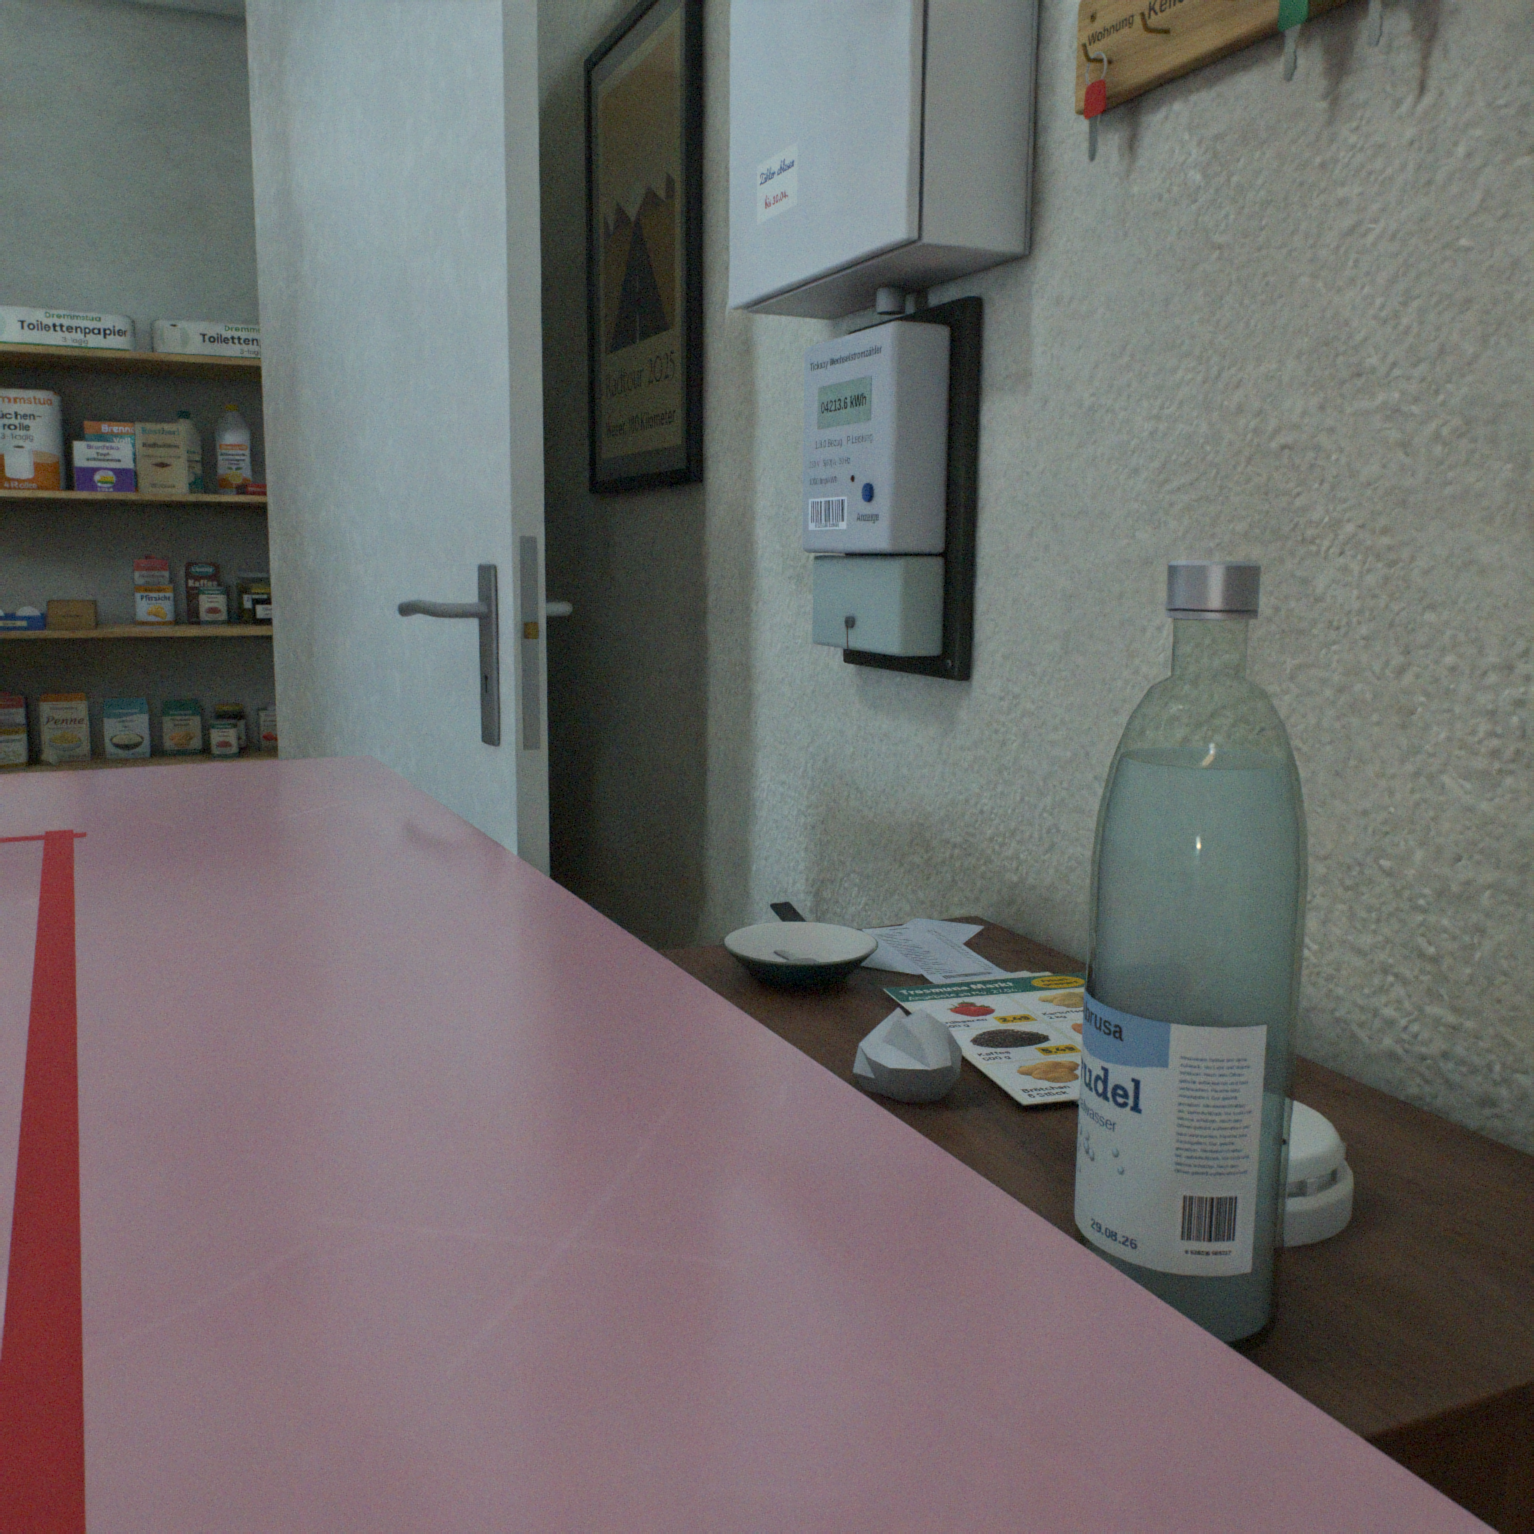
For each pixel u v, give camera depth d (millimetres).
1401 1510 293
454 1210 422
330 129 1848
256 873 860
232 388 4121
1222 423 896
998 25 1035
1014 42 1042
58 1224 411
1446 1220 634
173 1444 311
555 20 2161
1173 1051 502
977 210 1049
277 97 2014
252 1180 441
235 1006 609
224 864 884
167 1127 481
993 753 1157
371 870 871
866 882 1374
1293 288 836
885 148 1049
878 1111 500
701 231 1663
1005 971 1003
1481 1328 545
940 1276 386
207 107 3993
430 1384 334
